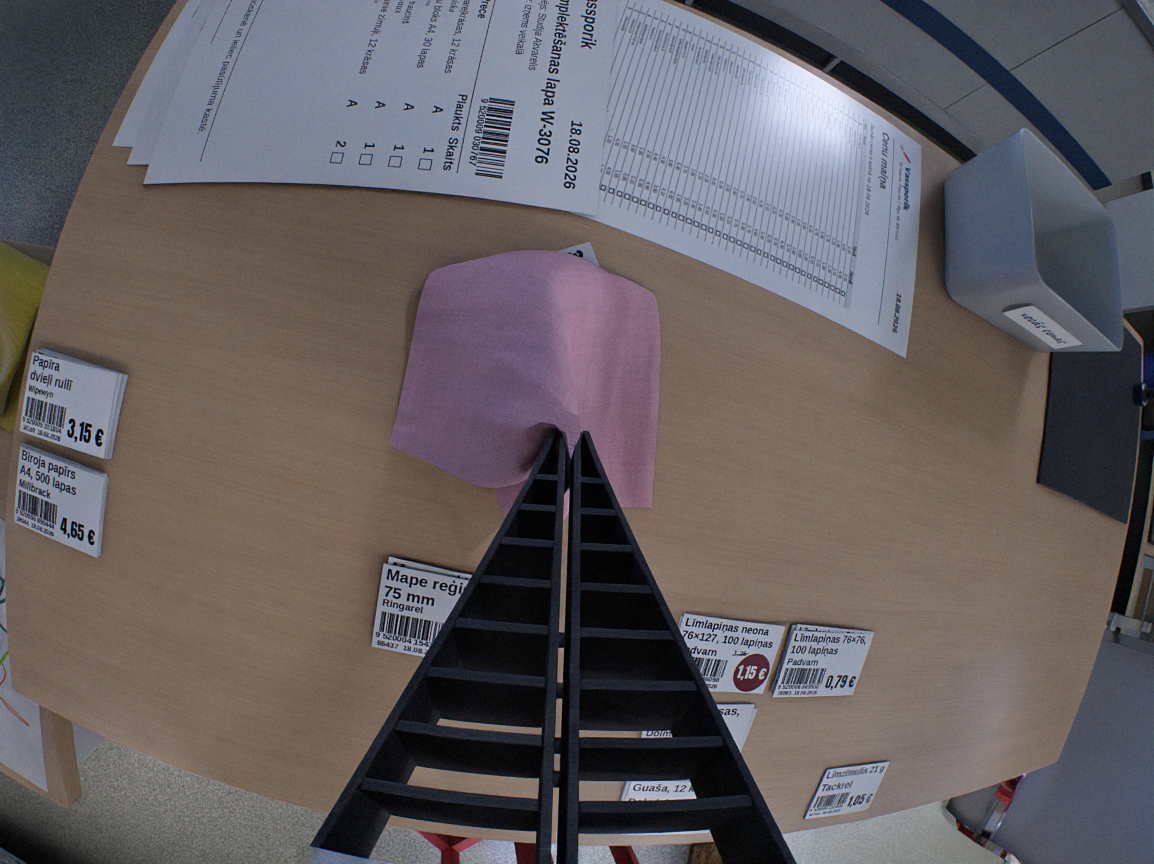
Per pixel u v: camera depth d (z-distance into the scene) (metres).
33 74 0.776
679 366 0.221
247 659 0.186
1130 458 0.319
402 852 1.066
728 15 1.184
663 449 0.220
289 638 0.190
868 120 0.243
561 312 0.169
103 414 0.166
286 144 0.182
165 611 0.178
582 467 0.146
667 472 0.221
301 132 0.183
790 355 0.232
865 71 1.172
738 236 0.225
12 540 0.158
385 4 0.187
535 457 0.148
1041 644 0.293
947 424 0.256
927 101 1.176
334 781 0.194
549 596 0.101
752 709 0.232
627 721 0.093
